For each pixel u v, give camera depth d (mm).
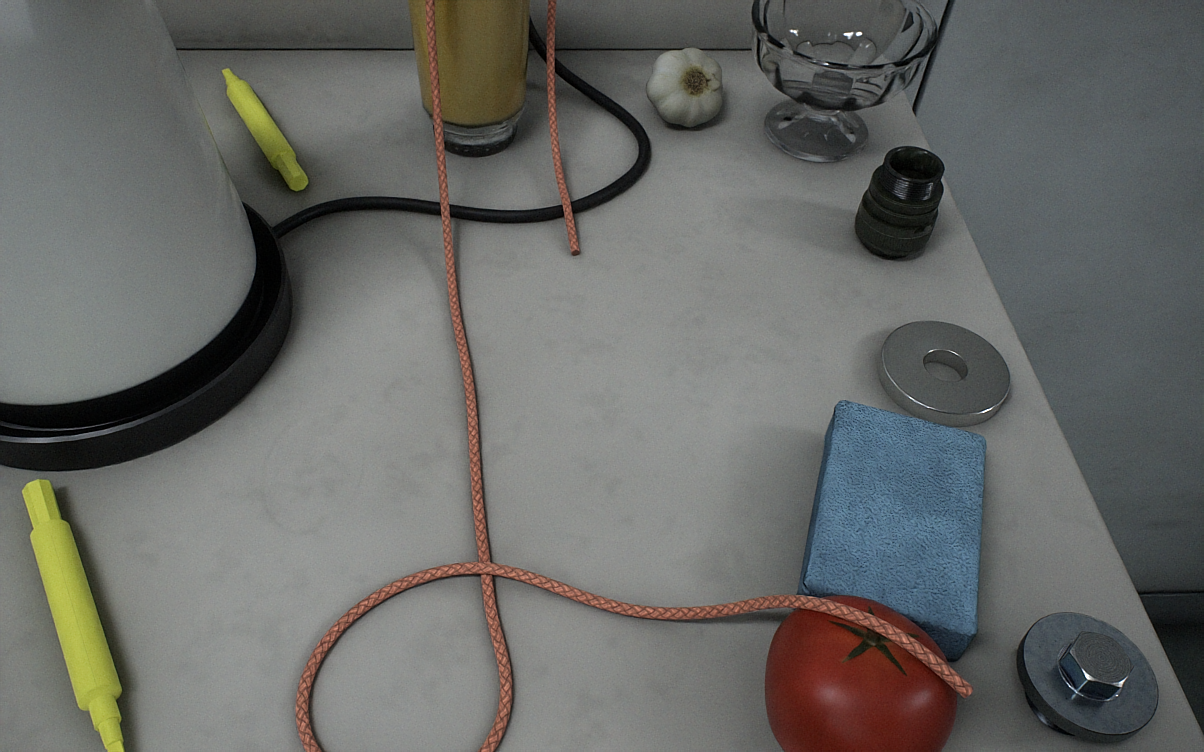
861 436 431
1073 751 369
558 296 526
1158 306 910
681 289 531
